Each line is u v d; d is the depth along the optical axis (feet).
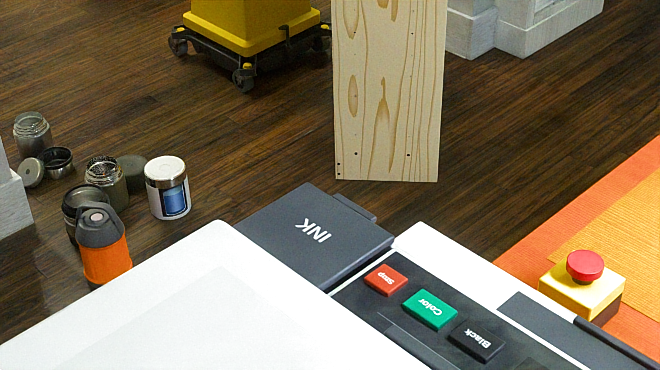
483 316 1.931
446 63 9.563
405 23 7.098
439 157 8.284
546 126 8.625
